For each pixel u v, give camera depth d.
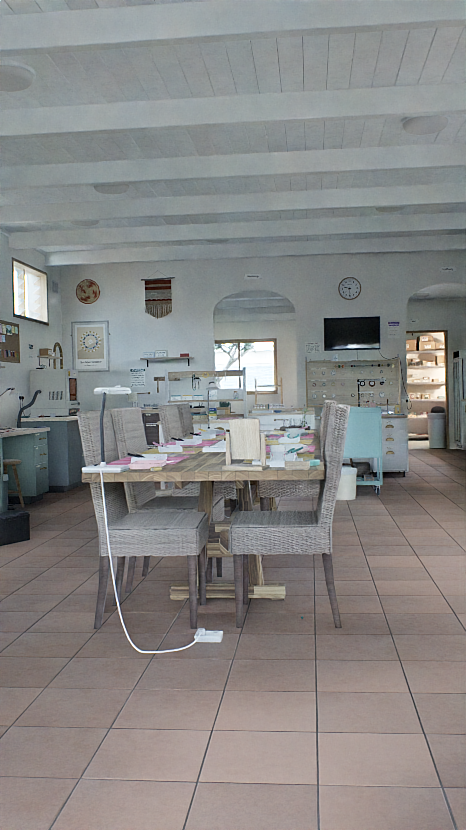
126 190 6.857
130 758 2.268
